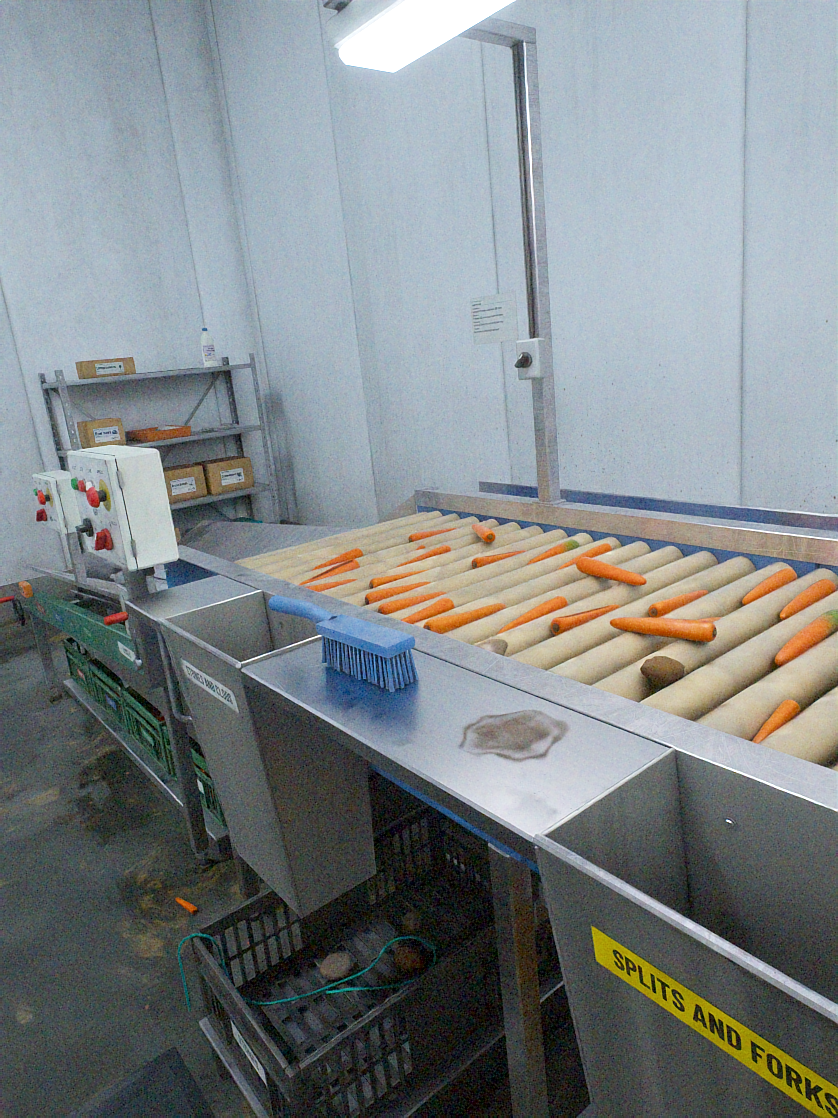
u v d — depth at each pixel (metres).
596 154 2.905
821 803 0.611
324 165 4.253
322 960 1.576
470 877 1.730
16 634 4.406
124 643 2.182
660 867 0.709
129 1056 1.576
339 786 1.186
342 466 4.849
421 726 0.813
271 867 1.230
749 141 2.464
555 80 2.971
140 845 2.280
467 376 3.748
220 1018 1.434
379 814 1.537
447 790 0.694
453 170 3.500
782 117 2.373
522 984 1.035
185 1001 1.697
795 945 0.661
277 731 1.090
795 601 1.203
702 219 2.642
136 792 2.575
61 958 1.865
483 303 3.544
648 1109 0.611
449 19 1.254
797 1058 0.466
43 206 4.437
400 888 1.736
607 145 2.860
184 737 2.034
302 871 1.174
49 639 4.255
